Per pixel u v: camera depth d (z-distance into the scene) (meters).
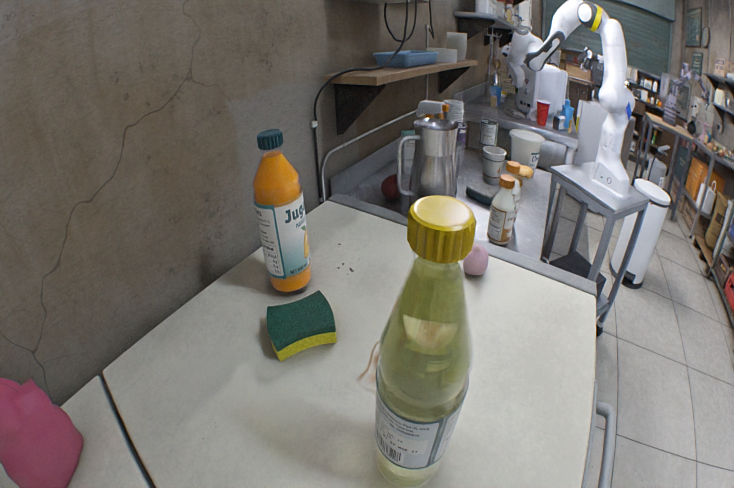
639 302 1.450
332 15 0.685
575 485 0.212
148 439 0.282
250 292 0.487
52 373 0.330
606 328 1.362
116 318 0.435
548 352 0.350
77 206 0.345
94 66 0.311
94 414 0.293
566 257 1.381
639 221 1.002
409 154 0.950
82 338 0.380
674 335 1.170
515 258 0.510
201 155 0.518
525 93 1.488
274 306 0.420
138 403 0.318
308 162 0.764
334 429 0.307
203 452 0.279
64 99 0.286
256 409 0.326
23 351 0.281
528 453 0.255
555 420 0.276
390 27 0.901
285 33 0.591
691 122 1.949
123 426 0.312
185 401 0.329
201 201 0.543
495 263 0.506
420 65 0.839
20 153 0.245
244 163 0.606
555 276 0.462
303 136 0.726
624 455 0.809
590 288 0.427
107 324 0.421
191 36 0.429
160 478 0.247
